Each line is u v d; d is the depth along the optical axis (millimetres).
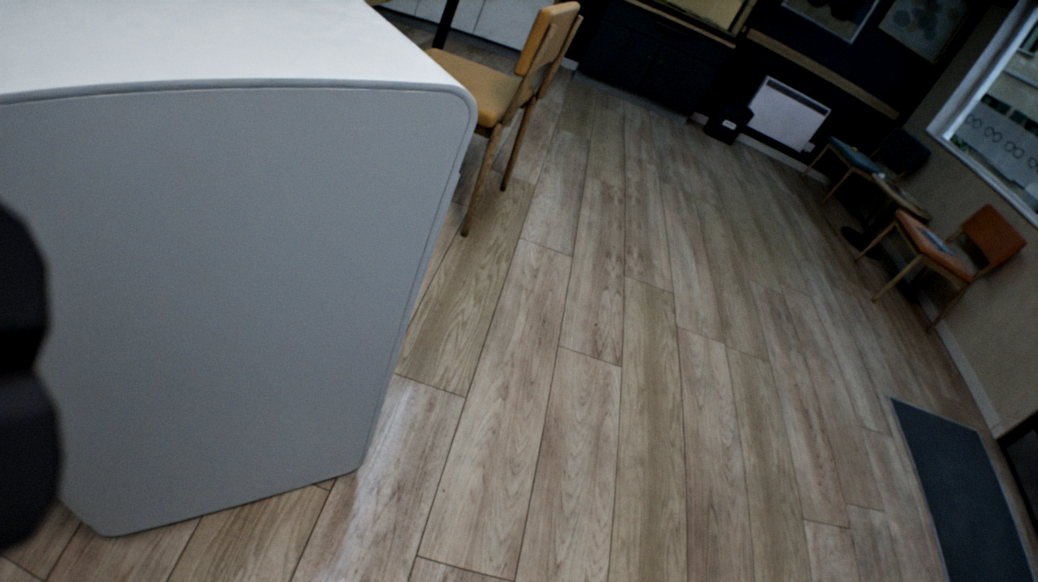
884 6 2967
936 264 2311
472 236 1744
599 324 1622
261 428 694
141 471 614
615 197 2328
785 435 1519
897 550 1283
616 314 1688
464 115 463
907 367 2161
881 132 3624
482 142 2305
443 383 1258
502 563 962
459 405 1225
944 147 3010
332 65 384
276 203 428
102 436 517
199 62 324
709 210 2609
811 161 3935
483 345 1398
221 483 758
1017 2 2404
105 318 407
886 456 1608
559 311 1605
